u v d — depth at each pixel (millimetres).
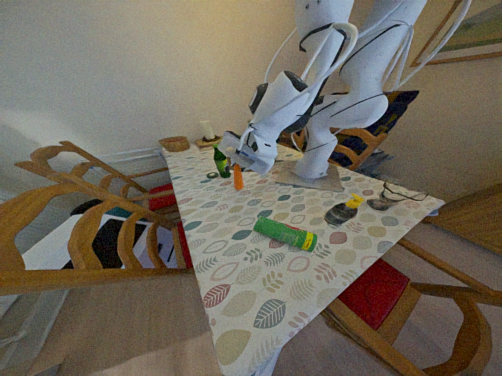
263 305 262
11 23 531
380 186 565
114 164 1085
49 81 667
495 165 929
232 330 235
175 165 807
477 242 928
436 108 1022
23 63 604
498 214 806
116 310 758
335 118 392
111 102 812
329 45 256
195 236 395
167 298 795
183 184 630
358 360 590
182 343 648
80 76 694
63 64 648
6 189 838
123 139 981
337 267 313
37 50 595
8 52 572
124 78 762
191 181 652
